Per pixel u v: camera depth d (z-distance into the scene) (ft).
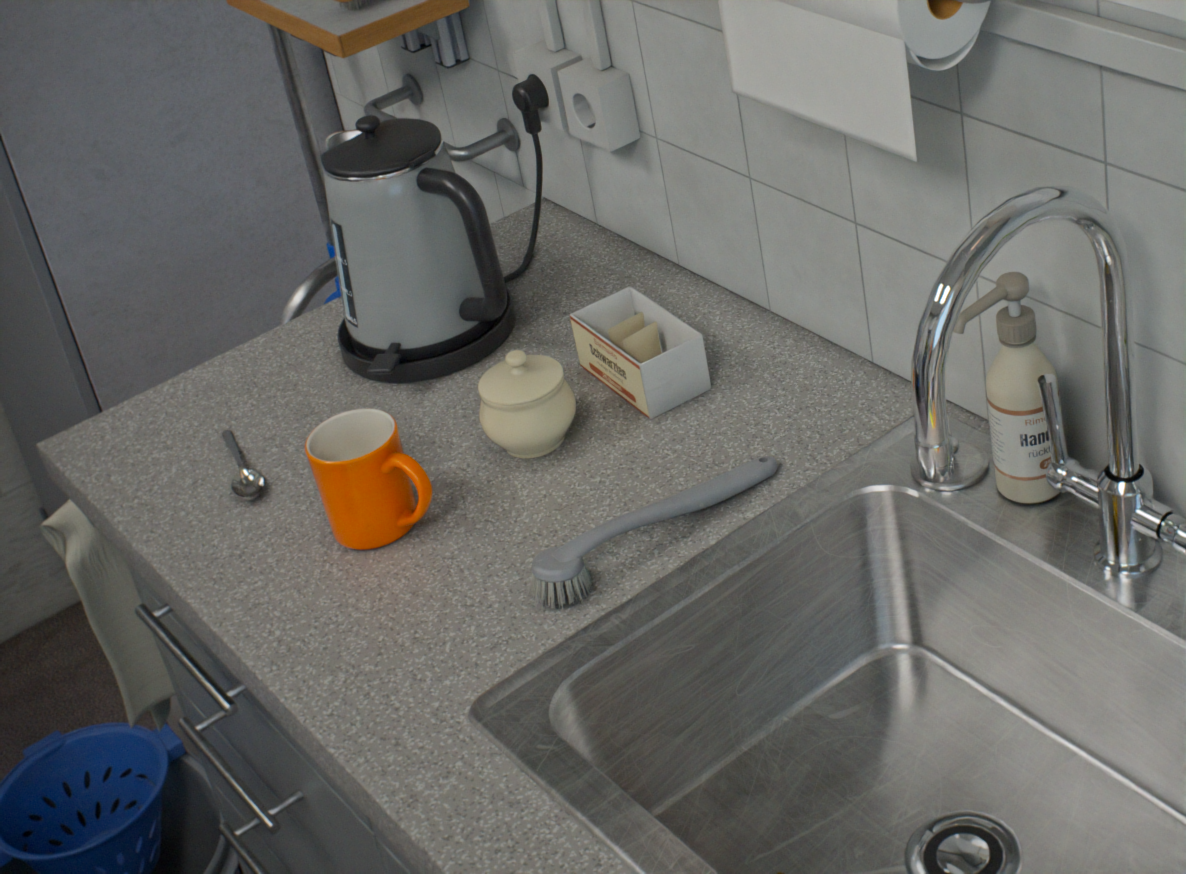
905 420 5.354
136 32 7.530
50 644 9.827
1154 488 4.848
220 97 7.855
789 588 5.023
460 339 5.951
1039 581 4.756
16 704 9.434
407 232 5.764
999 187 4.840
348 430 5.257
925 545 5.103
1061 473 4.723
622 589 4.875
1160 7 2.689
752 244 5.922
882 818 4.750
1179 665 4.438
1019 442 4.833
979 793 4.779
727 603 4.884
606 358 5.661
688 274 6.299
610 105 6.073
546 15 6.262
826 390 5.564
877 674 5.217
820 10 4.452
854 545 5.147
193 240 7.968
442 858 4.136
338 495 5.079
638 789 4.830
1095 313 4.746
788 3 4.551
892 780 4.860
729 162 5.828
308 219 8.308
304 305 7.350
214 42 7.765
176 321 8.027
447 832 4.203
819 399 5.527
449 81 7.186
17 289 7.950
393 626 4.871
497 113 6.972
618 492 5.256
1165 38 4.136
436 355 5.933
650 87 6.018
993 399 4.818
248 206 8.093
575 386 5.777
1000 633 4.967
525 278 6.432
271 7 6.608
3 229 7.671
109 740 7.755
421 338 5.895
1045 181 4.688
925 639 5.253
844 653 5.227
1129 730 4.674
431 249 5.815
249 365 6.168
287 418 5.845
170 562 5.257
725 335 5.920
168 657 6.358
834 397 5.526
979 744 4.929
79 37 7.382
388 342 5.909
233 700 5.257
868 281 5.493
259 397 5.980
